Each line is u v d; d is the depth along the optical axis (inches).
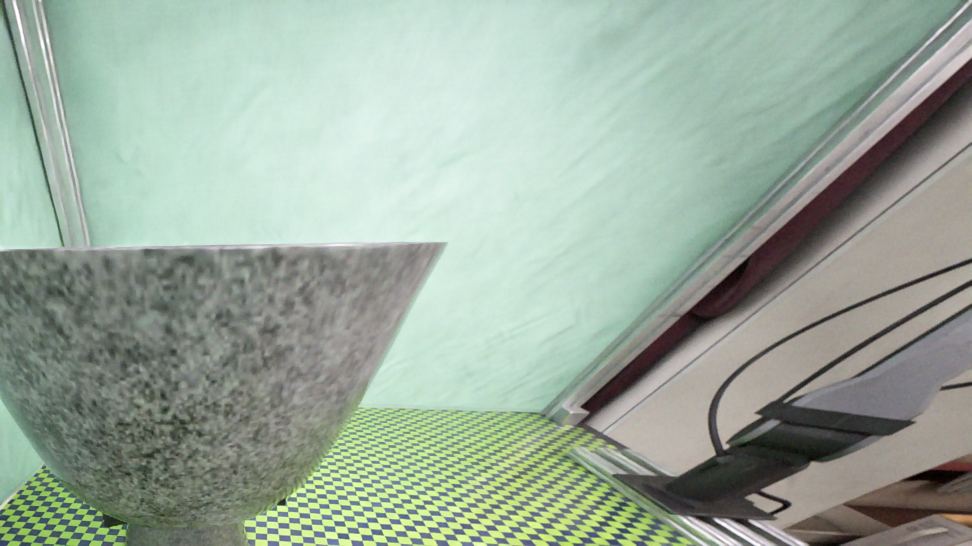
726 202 19.87
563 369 28.49
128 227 24.07
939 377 13.57
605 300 24.40
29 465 23.73
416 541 18.49
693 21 15.51
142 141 20.60
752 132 17.80
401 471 24.11
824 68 16.12
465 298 25.28
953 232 23.46
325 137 19.67
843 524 56.07
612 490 21.94
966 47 14.58
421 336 27.69
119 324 5.05
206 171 21.32
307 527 19.53
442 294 25.16
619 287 23.71
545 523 19.51
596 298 24.30
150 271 4.42
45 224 22.36
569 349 27.27
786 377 32.03
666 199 19.98
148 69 18.40
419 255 5.28
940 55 14.76
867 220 24.04
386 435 28.59
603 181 19.70
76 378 6.02
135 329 5.08
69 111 19.96
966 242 23.77
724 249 20.60
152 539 15.01
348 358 6.29
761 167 18.68
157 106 19.43
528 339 26.92
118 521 13.77
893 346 29.10
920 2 14.59
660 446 39.48
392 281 5.36
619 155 18.86
